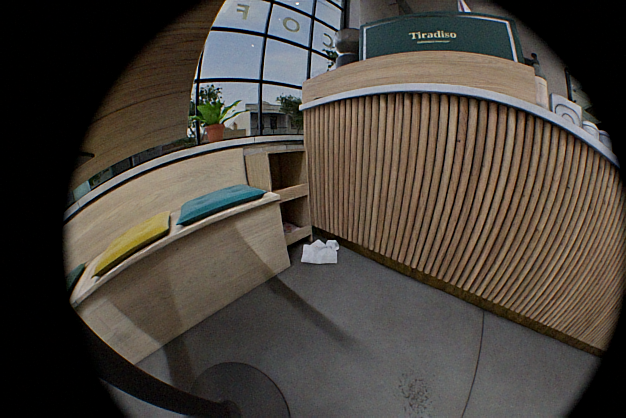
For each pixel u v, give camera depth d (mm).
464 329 542
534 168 266
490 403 236
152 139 122
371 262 966
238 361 416
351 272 887
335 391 379
